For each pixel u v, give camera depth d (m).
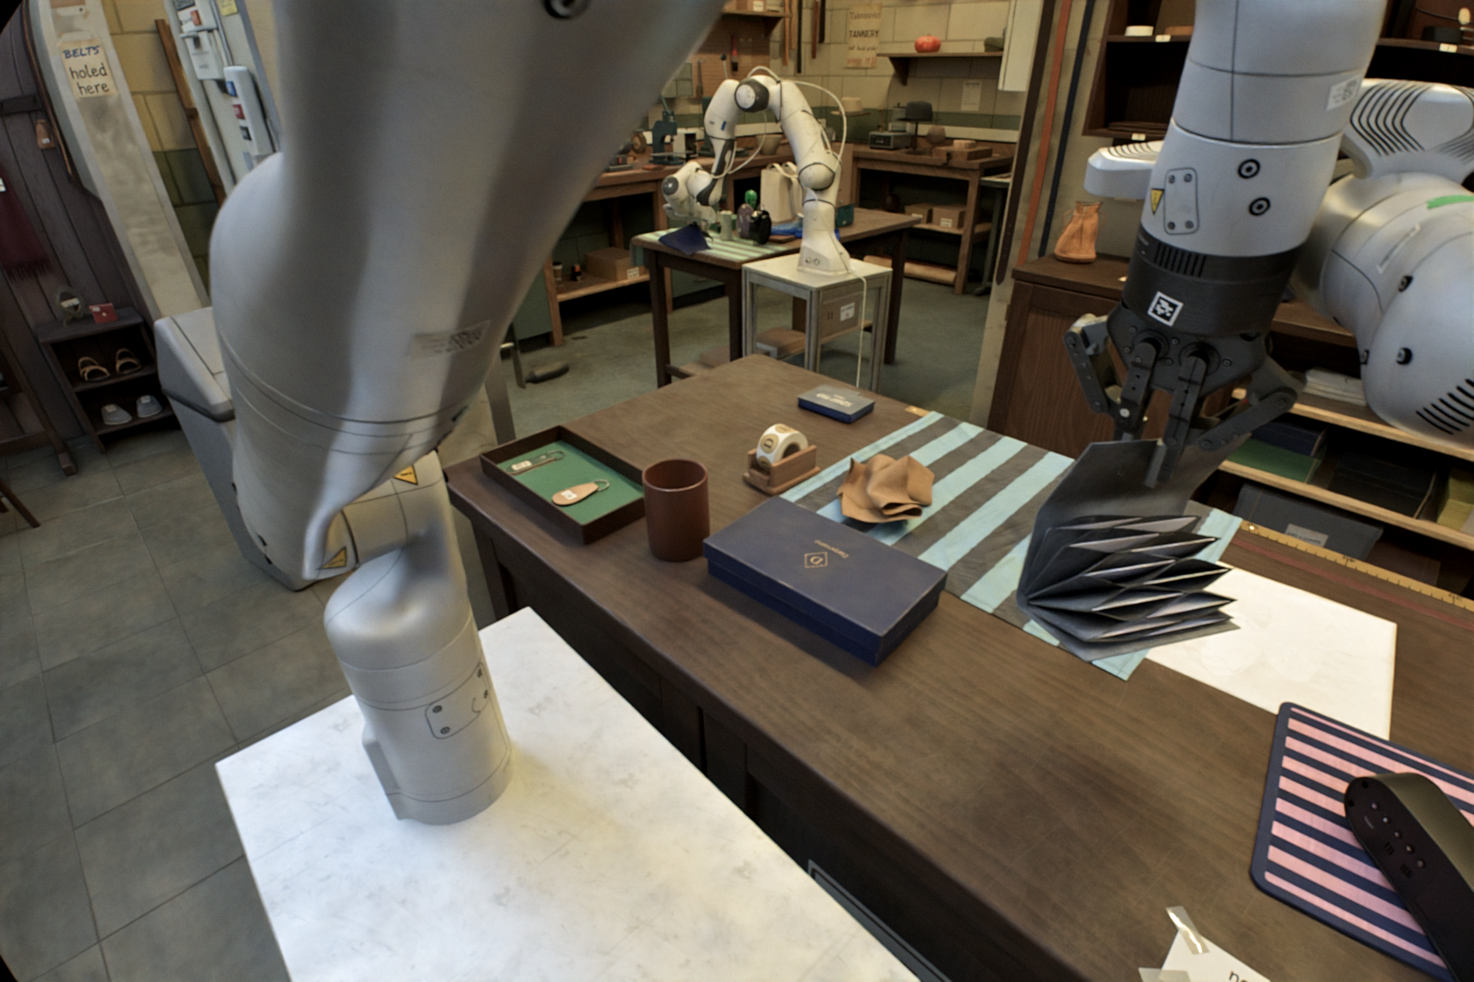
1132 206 2.083
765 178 3.293
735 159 4.558
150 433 3.118
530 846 0.529
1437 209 0.268
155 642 1.971
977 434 1.053
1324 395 1.725
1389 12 1.425
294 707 1.772
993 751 0.568
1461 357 0.202
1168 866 0.483
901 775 0.549
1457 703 0.604
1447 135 0.304
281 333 0.191
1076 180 2.164
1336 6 0.255
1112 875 0.478
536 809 0.555
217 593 2.158
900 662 0.654
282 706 1.774
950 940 0.569
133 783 1.574
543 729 0.623
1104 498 0.486
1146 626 0.464
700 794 0.568
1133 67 1.924
